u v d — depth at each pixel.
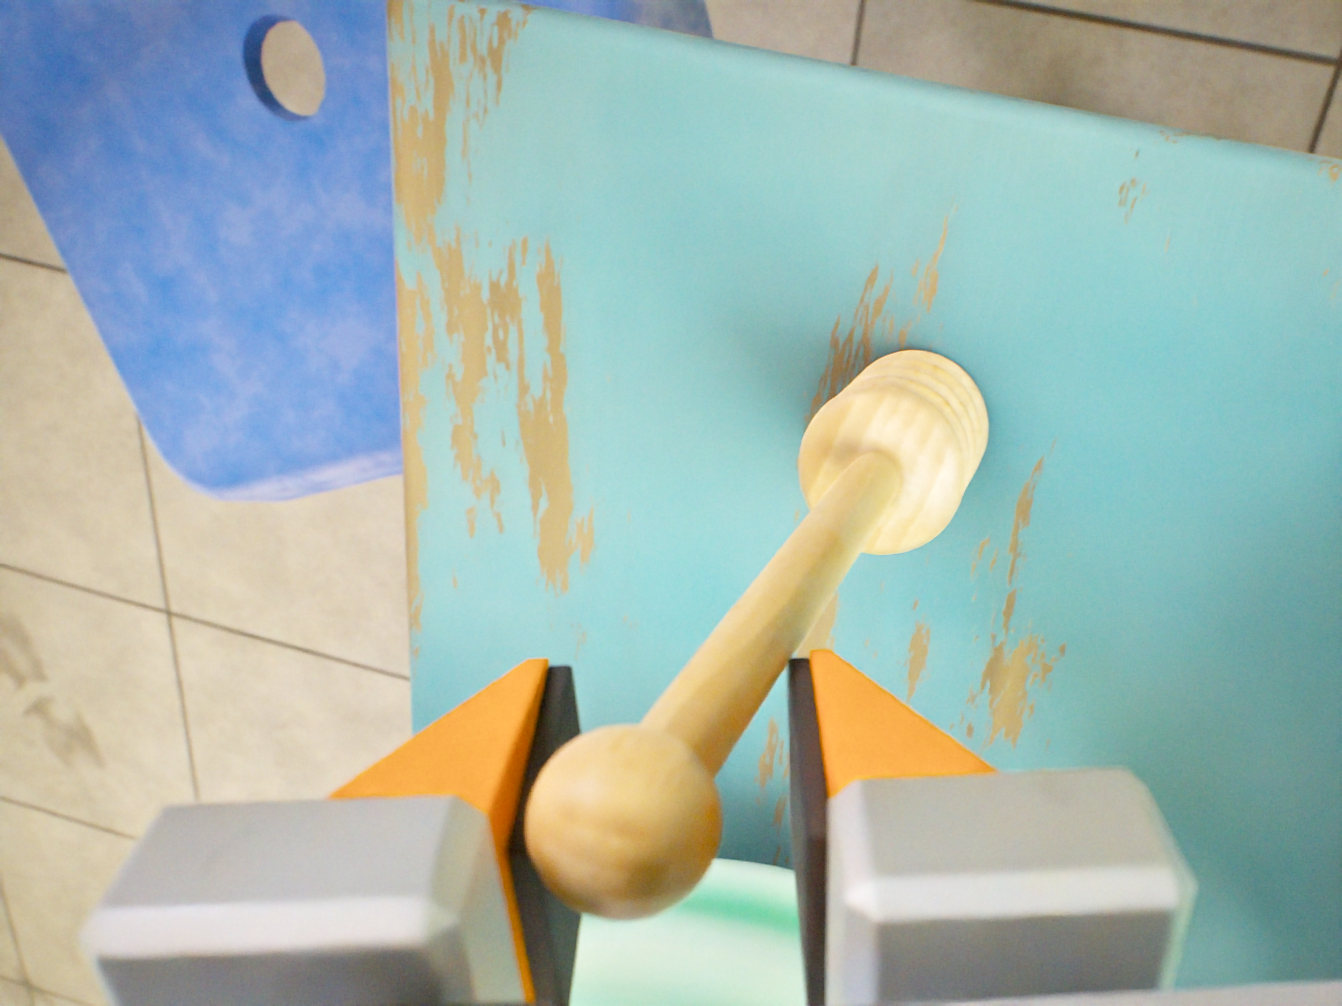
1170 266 0.145
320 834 0.063
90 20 0.465
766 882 0.172
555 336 0.168
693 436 0.170
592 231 0.160
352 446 0.525
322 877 0.060
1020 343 0.153
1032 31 0.740
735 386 0.165
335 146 0.465
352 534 1.044
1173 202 0.141
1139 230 0.144
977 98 0.142
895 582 0.173
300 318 0.504
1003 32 0.744
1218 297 0.145
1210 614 0.164
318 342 0.507
